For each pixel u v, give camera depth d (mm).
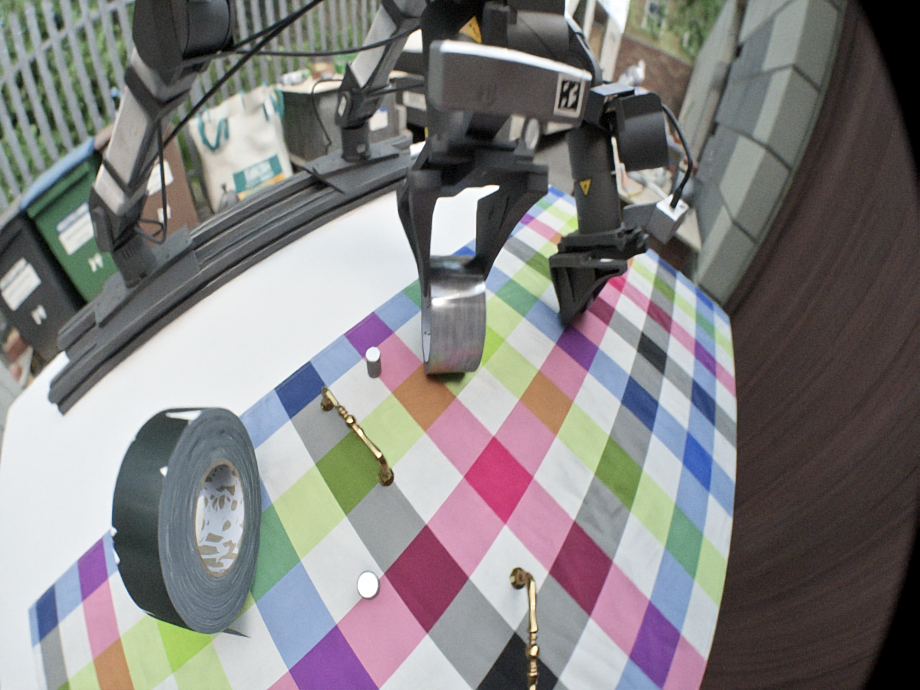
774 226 394
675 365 331
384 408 300
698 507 216
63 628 127
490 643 180
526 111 121
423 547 224
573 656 166
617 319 382
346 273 428
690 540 199
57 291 1211
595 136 247
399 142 680
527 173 173
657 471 247
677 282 454
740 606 193
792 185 309
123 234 300
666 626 160
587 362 335
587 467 258
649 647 155
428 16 170
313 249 466
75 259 1257
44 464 220
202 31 163
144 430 137
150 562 103
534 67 107
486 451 272
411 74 2556
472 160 175
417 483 256
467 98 117
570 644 172
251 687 154
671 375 321
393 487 253
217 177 1911
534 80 111
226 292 408
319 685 162
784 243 349
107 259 1466
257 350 343
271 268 439
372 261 445
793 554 136
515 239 491
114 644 141
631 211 249
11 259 826
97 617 149
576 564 208
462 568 214
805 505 145
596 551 212
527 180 174
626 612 177
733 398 292
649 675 141
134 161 224
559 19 149
